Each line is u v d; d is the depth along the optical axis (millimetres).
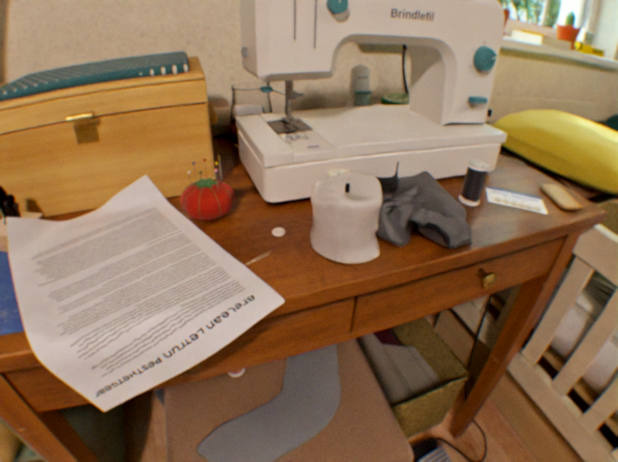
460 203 486
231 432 493
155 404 992
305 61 408
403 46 762
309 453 478
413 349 1044
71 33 571
